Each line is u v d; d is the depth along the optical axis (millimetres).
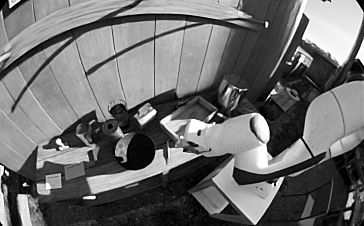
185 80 685
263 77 1132
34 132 357
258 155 267
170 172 884
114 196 692
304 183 1213
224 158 1467
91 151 489
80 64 340
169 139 599
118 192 718
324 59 4203
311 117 158
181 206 1061
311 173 1323
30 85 233
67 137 498
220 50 616
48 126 405
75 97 419
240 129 236
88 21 235
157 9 315
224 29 510
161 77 593
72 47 276
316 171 1341
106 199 662
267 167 232
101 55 366
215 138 291
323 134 127
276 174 202
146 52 455
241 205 485
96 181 409
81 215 753
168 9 329
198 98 754
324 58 3760
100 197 658
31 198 533
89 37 290
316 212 410
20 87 196
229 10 405
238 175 272
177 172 891
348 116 79
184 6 339
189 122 332
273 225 864
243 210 467
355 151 875
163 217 961
